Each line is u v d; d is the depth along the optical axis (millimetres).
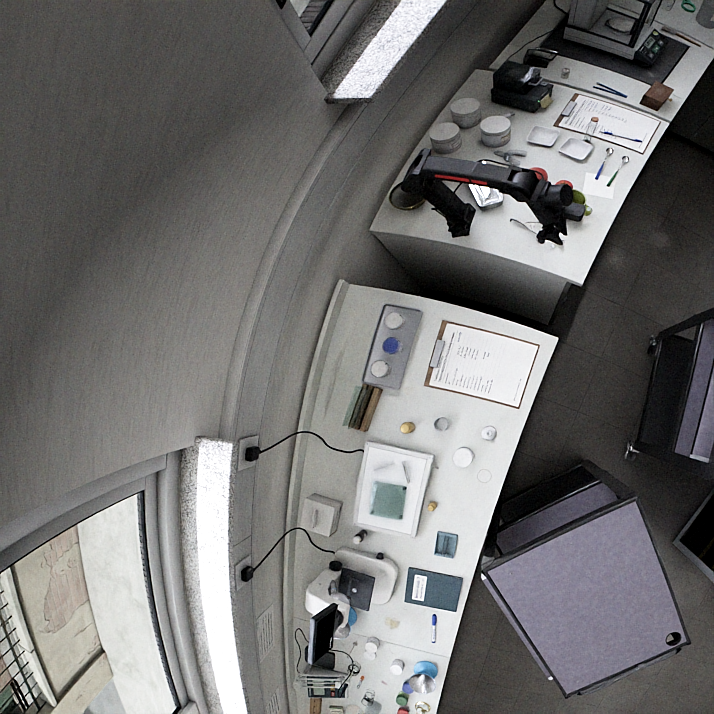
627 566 1308
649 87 402
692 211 1280
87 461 271
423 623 1500
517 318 1598
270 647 1293
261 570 1085
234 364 552
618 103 467
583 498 1538
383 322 896
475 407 1099
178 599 704
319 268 648
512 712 3040
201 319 383
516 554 1232
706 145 908
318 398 988
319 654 994
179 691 794
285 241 424
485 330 965
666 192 1209
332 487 1159
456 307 913
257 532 988
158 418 411
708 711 3348
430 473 1195
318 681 1512
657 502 2257
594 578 1318
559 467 2079
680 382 1708
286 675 1477
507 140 556
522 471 2066
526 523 1568
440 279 1192
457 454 1125
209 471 598
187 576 709
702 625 2806
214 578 729
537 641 1430
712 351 1245
